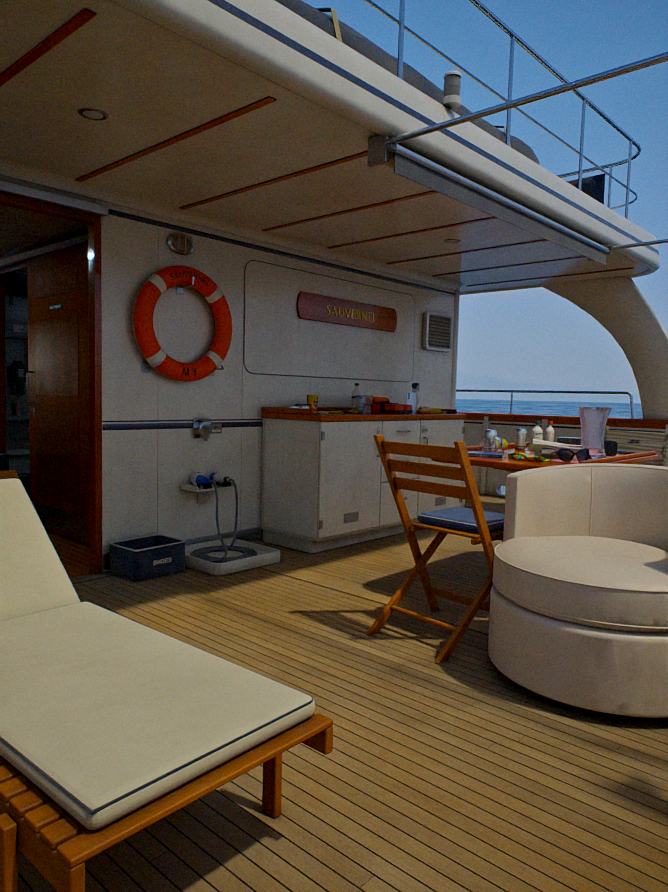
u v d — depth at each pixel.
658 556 2.285
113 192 3.557
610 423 6.139
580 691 2.106
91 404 3.613
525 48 3.729
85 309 4.206
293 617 3.023
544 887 1.389
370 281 5.238
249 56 2.105
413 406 5.293
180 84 2.317
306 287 4.710
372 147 2.735
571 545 2.378
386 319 5.386
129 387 3.738
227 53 2.069
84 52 2.116
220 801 1.651
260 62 2.140
